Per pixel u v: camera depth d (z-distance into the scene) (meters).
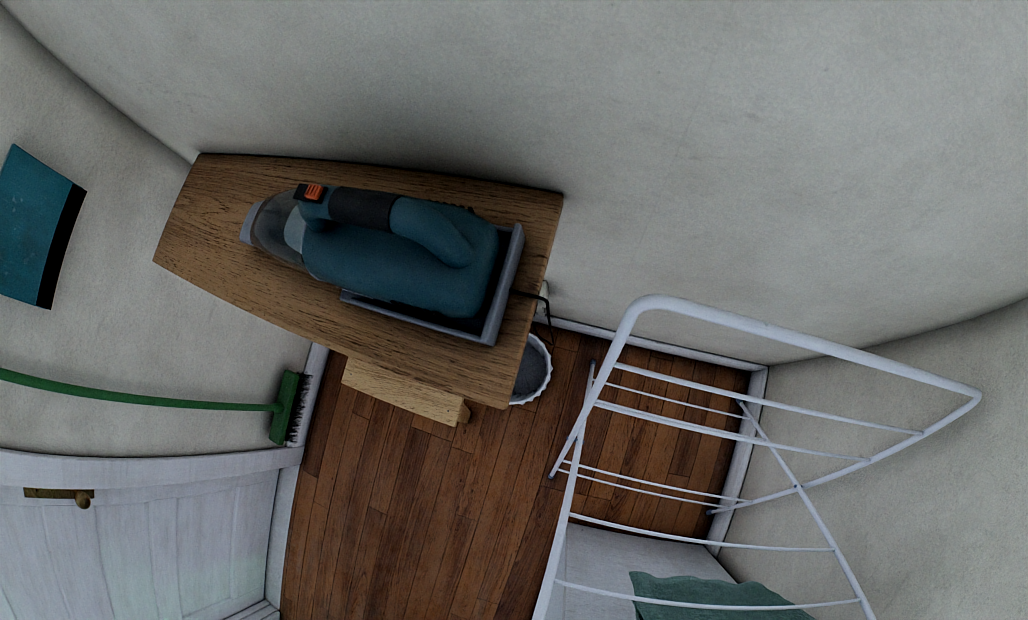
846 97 0.159
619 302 0.814
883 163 0.187
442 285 0.304
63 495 0.317
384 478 1.221
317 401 1.339
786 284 0.454
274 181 0.497
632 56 0.210
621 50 0.208
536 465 1.172
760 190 0.293
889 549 0.290
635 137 0.291
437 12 0.212
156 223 0.601
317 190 0.249
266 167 0.510
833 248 0.324
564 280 0.770
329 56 0.272
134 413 0.567
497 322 0.366
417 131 0.373
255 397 1.027
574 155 0.344
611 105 0.263
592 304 0.902
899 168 0.180
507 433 1.217
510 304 0.391
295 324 0.421
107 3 0.154
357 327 0.408
